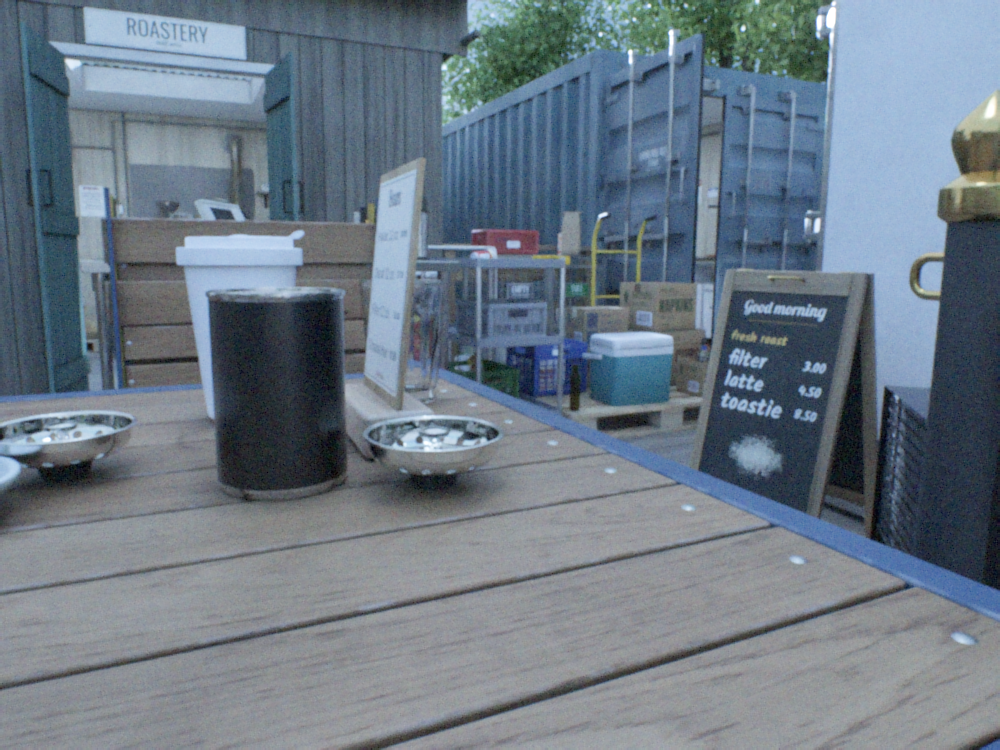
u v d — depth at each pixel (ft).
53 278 12.294
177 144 23.117
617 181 17.475
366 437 1.281
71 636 0.787
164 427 1.765
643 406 11.395
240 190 23.075
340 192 15.628
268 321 1.185
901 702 0.678
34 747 0.606
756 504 1.226
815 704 0.675
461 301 11.034
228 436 1.233
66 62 16.615
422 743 0.619
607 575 0.954
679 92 14.901
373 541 1.064
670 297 13.052
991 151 1.566
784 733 0.634
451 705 0.673
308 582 0.927
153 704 0.669
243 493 1.237
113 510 1.183
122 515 1.166
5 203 13.092
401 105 15.915
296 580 0.933
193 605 0.862
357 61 15.381
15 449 1.226
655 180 16.040
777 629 0.839
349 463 1.468
